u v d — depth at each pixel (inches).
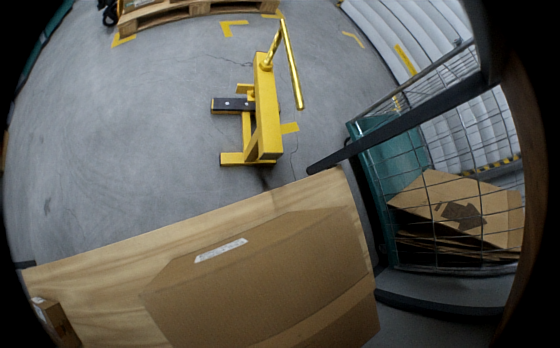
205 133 30.97
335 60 46.21
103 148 24.02
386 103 49.97
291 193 24.90
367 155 33.07
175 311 8.30
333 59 46.02
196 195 28.69
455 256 21.60
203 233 20.55
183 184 28.32
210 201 29.24
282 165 34.29
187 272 10.81
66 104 20.30
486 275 10.92
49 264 9.48
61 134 19.58
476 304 8.62
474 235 14.19
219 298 9.38
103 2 14.92
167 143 28.52
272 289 10.45
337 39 50.08
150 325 15.25
